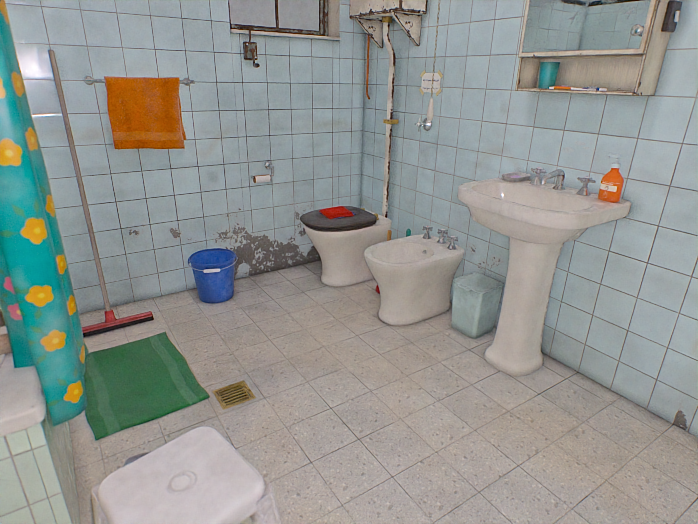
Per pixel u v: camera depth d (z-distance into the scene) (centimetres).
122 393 186.3
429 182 265.0
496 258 234.3
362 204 328.2
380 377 200.8
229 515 91.1
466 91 229.4
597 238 187.6
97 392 185.9
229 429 169.5
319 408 181.2
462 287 225.0
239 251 288.8
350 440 165.6
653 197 166.9
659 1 142.8
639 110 165.1
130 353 212.9
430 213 269.5
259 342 225.1
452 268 241.9
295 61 268.3
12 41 96.2
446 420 176.3
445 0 229.2
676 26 150.9
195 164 255.8
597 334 195.9
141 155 238.8
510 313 201.0
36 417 99.7
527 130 204.8
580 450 163.3
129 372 199.5
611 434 171.1
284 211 297.3
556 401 188.1
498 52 209.5
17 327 107.8
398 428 171.7
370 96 295.6
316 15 281.9
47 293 97.7
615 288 185.4
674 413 175.6
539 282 191.7
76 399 110.0
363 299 271.0
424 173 267.1
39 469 103.4
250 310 255.5
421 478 150.5
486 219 180.3
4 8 93.6
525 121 204.8
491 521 136.3
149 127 228.0
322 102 286.8
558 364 212.8
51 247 96.7
